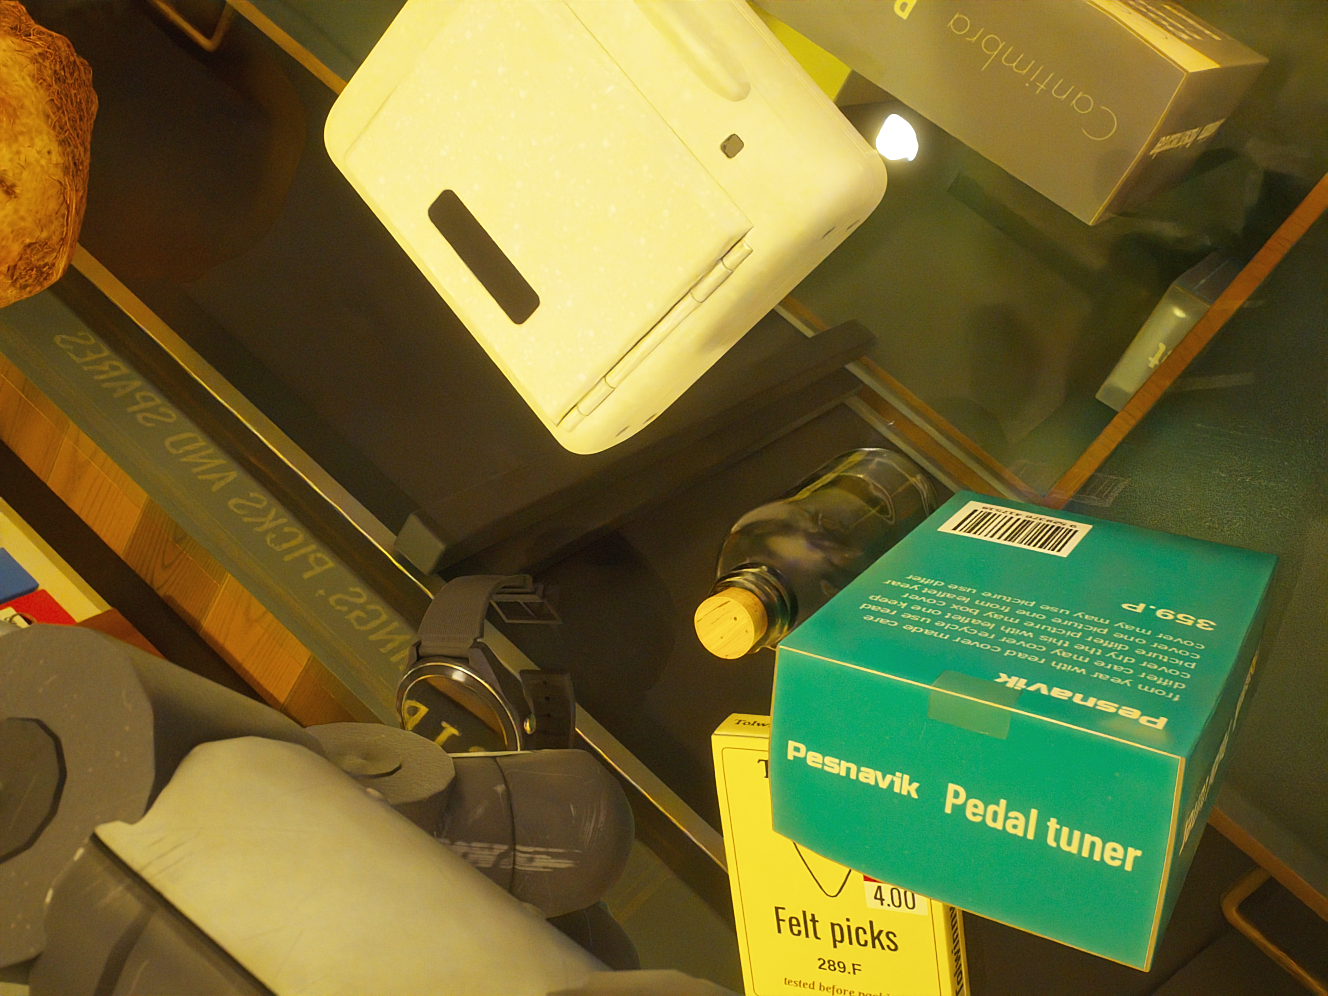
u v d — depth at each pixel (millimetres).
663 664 638
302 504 559
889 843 306
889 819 304
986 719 287
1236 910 646
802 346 850
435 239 403
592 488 647
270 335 644
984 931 609
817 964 457
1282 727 628
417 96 393
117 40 781
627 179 369
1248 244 805
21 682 125
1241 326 594
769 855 455
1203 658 311
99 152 688
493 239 394
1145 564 361
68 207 488
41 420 2051
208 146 743
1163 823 276
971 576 347
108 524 2040
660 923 515
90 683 123
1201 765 286
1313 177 781
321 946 106
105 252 630
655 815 525
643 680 623
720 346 403
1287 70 773
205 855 113
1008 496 900
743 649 339
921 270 897
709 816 579
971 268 882
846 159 359
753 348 885
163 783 117
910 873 305
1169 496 626
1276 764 634
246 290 662
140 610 1989
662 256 370
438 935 107
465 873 117
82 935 112
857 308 924
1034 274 865
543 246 387
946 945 433
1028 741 284
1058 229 851
